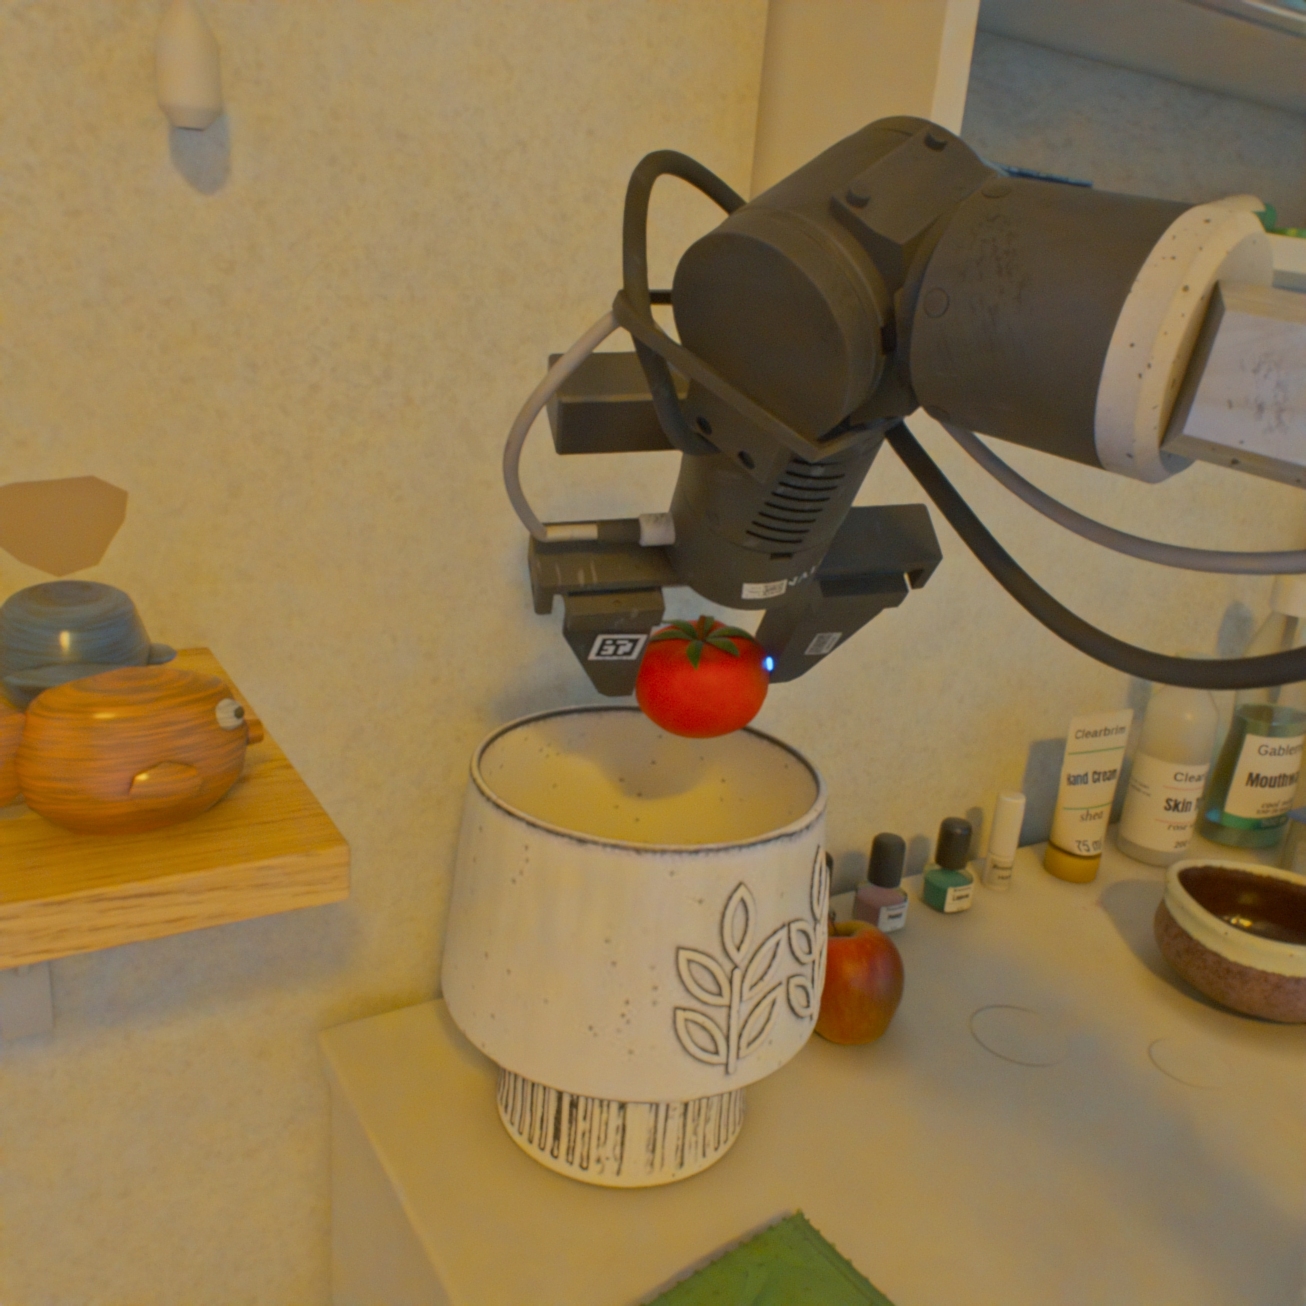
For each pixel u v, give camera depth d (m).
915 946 0.731
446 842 0.634
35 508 0.480
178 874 0.337
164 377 0.491
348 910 0.615
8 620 0.418
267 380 0.513
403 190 0.518
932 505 0.748
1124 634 0.898
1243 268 0.238
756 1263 0.464
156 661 0.454
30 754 0.339
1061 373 0.242
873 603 0.432
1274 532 0.963
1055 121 0.689
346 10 0.484
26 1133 0.560
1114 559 0.863
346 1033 0.604
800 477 0.333
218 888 0.343
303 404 0.524
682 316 0.302
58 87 0.441
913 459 0.326
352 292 0.520
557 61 0.537
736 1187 0.522
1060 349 0.241
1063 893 0.814
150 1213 0.608
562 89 0.542
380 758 0.598
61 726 0.338
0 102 0.433
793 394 0.291
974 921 0.767
